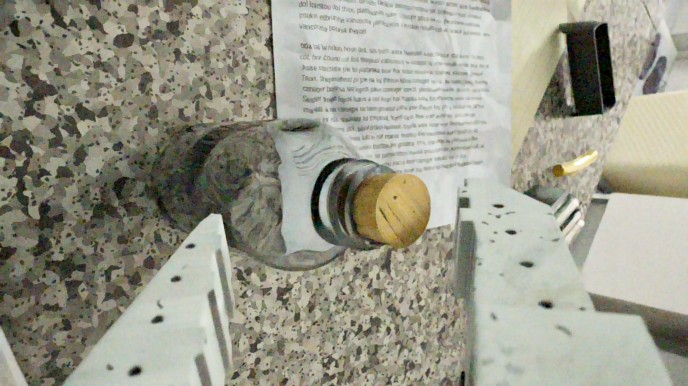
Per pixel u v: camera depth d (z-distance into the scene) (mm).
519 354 52
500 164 287
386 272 244
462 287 102
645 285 1689
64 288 161
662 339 1846
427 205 109
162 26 173
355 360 237
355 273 232
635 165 1944
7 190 150
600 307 1880
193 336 72
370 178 109
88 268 165
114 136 166
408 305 255
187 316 76
